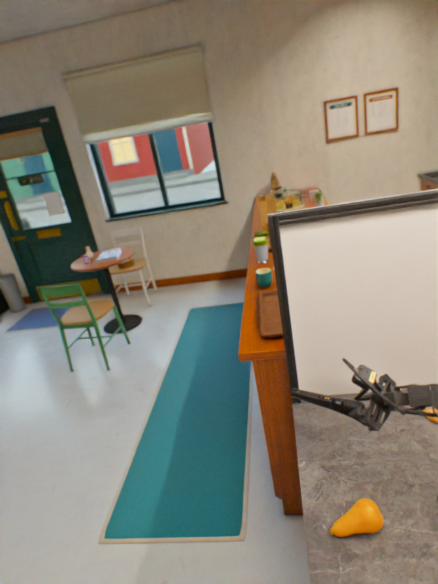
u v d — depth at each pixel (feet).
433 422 3.859
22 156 14.319
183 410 8.691
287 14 11.962
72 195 14.854
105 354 10.668
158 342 11.757
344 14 11.824
